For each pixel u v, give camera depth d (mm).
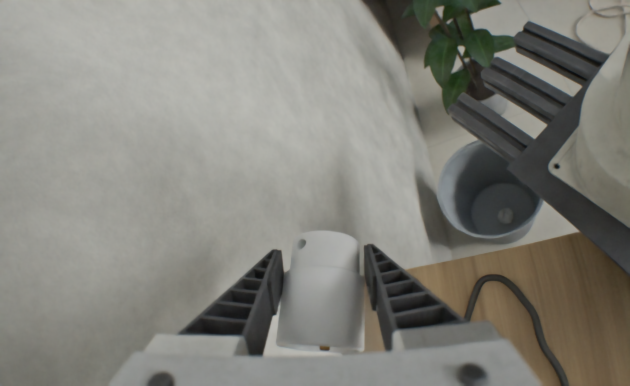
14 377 138
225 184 322
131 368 67
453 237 1043
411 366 64
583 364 228
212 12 381
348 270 145
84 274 191
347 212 517
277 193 386
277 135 421
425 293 110
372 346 362
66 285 179
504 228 942
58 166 194
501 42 778
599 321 230
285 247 369
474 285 312
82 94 221
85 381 169
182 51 321
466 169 889
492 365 61
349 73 728
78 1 231
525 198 924
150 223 243
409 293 121
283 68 486
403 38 1431
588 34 900
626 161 171
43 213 179
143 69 275
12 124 174
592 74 260
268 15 498
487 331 82
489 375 58
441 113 1201
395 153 831
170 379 62
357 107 701
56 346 162
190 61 327
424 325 102
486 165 893
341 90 654
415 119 1182
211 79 347
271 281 131
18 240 162
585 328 236
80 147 211
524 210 916
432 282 341
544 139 273
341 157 559
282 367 67
